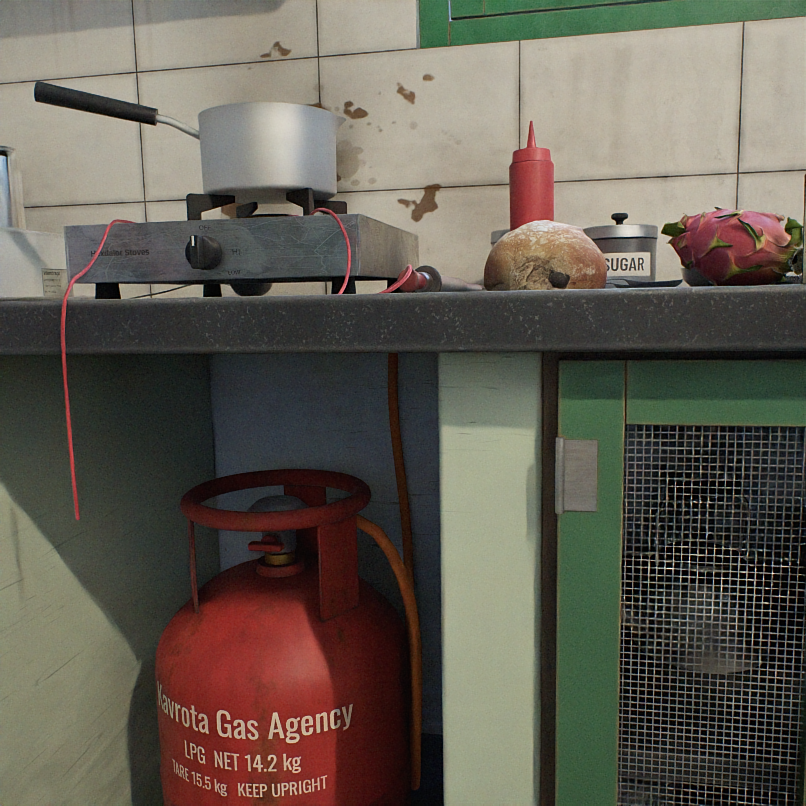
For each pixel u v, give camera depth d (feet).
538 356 2.036
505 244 2.099
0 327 2.145
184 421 3.916
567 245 2.041
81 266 2.527
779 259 2.237
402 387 4.021
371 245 2.476
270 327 1.989
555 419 2.047
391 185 3.888
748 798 3.818
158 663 3.019
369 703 2.898
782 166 3.526
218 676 2.790
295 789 2.786
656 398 1.926
